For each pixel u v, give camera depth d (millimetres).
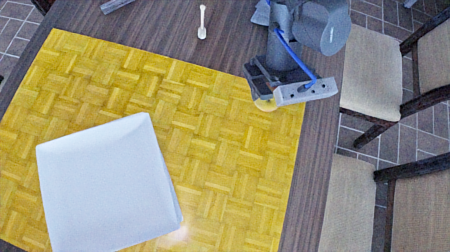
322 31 297
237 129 600
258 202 552
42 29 653
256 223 538
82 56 632
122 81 618
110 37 656
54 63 622
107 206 504
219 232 528
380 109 973
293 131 608
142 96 609
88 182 516
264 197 556
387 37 1088
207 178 560
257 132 601
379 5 1780
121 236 486
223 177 563
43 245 492
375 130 1168
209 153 578
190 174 560
